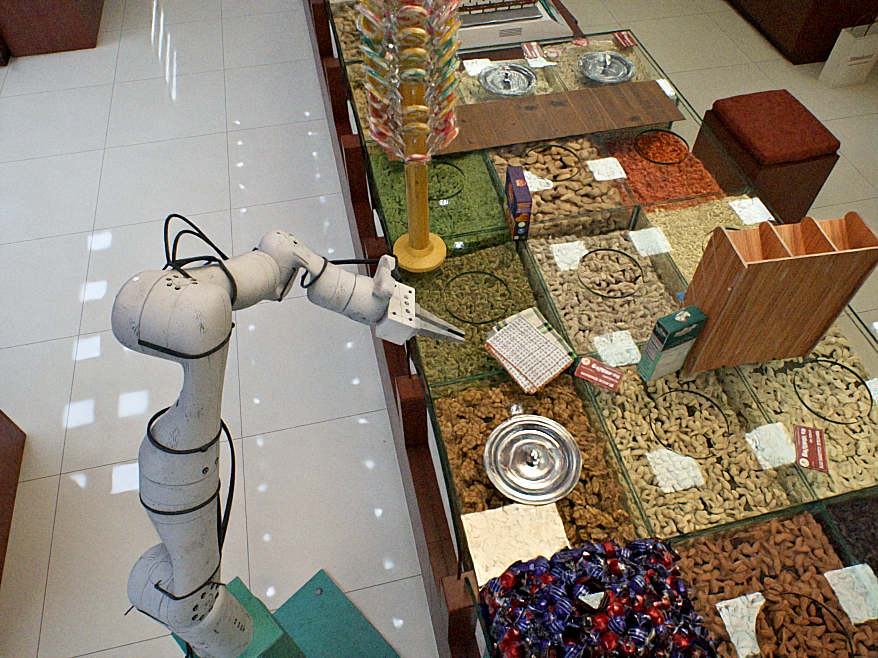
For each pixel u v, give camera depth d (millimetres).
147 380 2431
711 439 1406
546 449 1279
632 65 2118
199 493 779
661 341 1261
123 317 662
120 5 4188
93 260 2805
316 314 2632
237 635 1053
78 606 1938
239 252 2840
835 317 1295
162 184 3113
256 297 867
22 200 3037
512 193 1561
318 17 2391
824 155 2591
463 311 1615
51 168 3180
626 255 1601
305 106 3512
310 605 1935
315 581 1978
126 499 2145
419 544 1691
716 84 3679
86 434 2291
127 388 2409
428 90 1265
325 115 3463
